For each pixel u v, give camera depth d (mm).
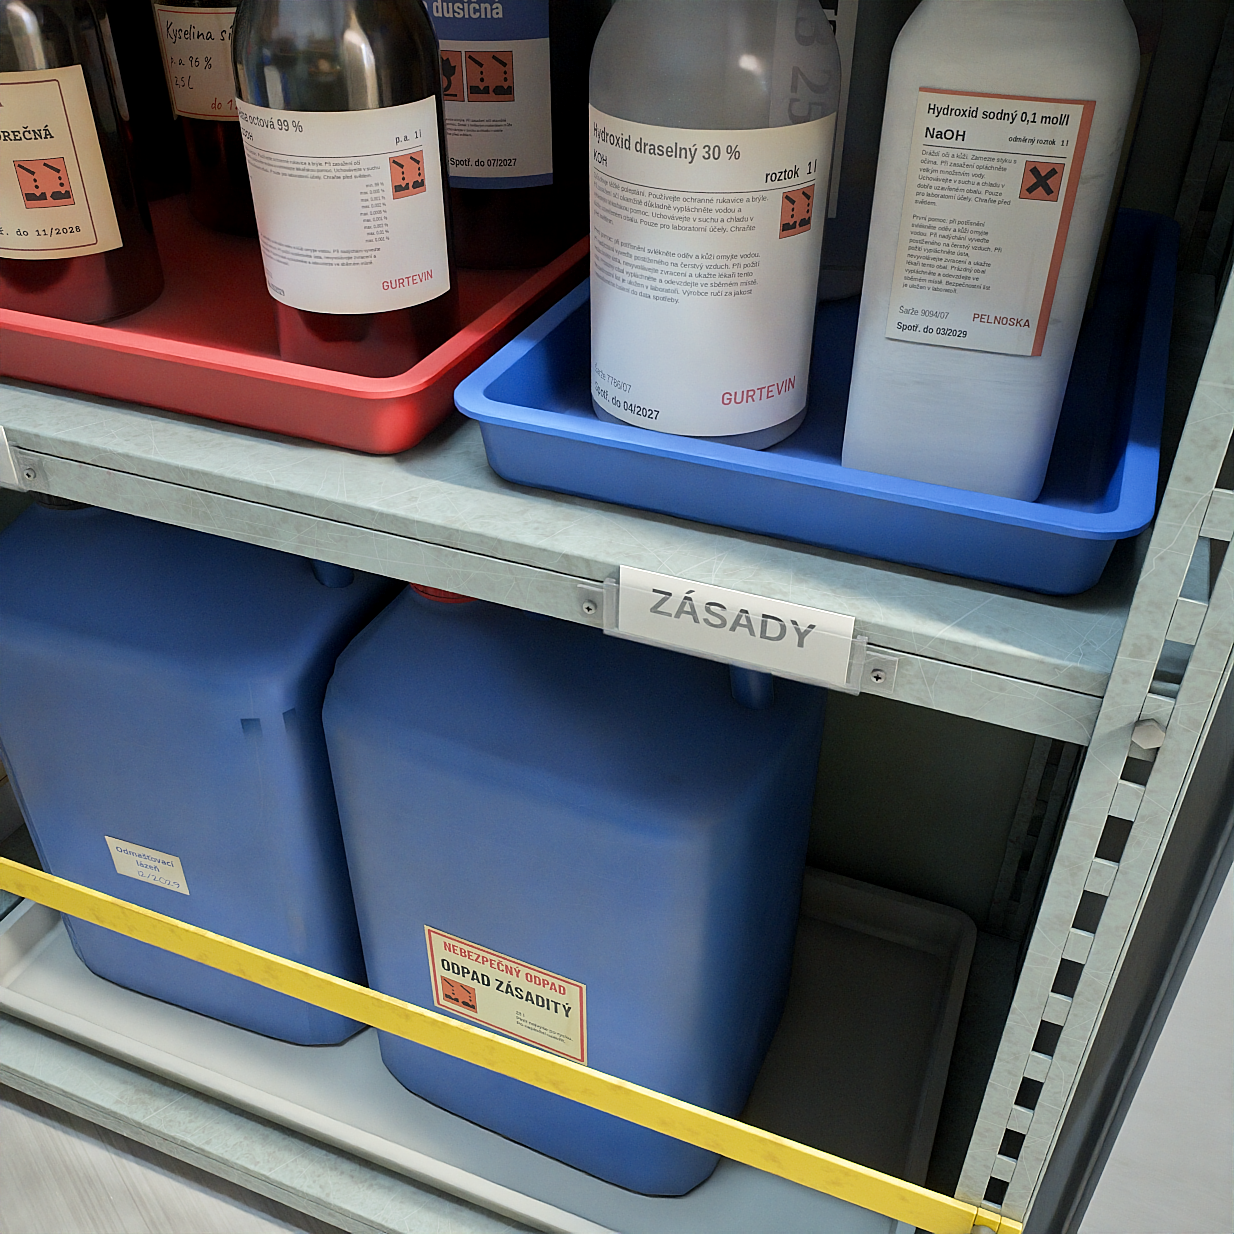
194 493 544
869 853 1136
